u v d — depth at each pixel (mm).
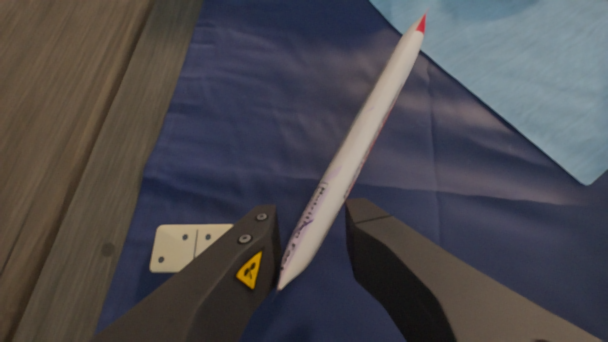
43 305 118
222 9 177
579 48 146
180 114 149
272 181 129
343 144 93
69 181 142
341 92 147
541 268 110
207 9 178
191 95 153
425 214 120
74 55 172
